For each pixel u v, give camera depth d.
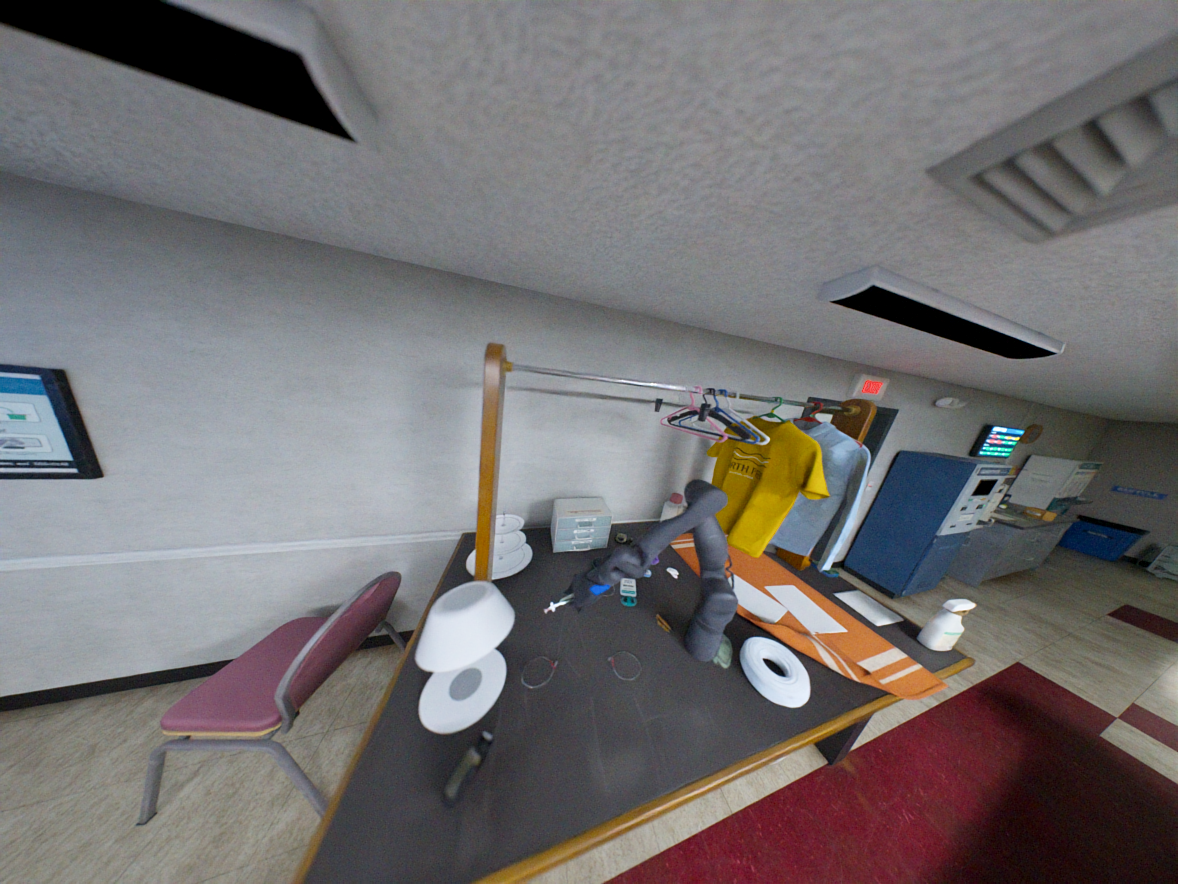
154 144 0.508
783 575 1.199
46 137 0.520
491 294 1.025
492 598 0.576
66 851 0.722
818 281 0.754
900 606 2.062
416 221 0.671
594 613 0.884
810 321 1.077
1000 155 0.345
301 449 0.998
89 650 0.996
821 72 0.297
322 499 1.069
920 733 1.218
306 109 0.347
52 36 0.296
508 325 1.074
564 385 1.217
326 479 1.052
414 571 1.279
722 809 0.924
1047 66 0.273
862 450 0.875
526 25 0.284
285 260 0.835
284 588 1.130
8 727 0.936
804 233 0.562
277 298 0.856
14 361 0.741
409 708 0.581
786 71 0.299
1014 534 2.270
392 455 1.095
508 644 0.747
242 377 0.889
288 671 0.689
